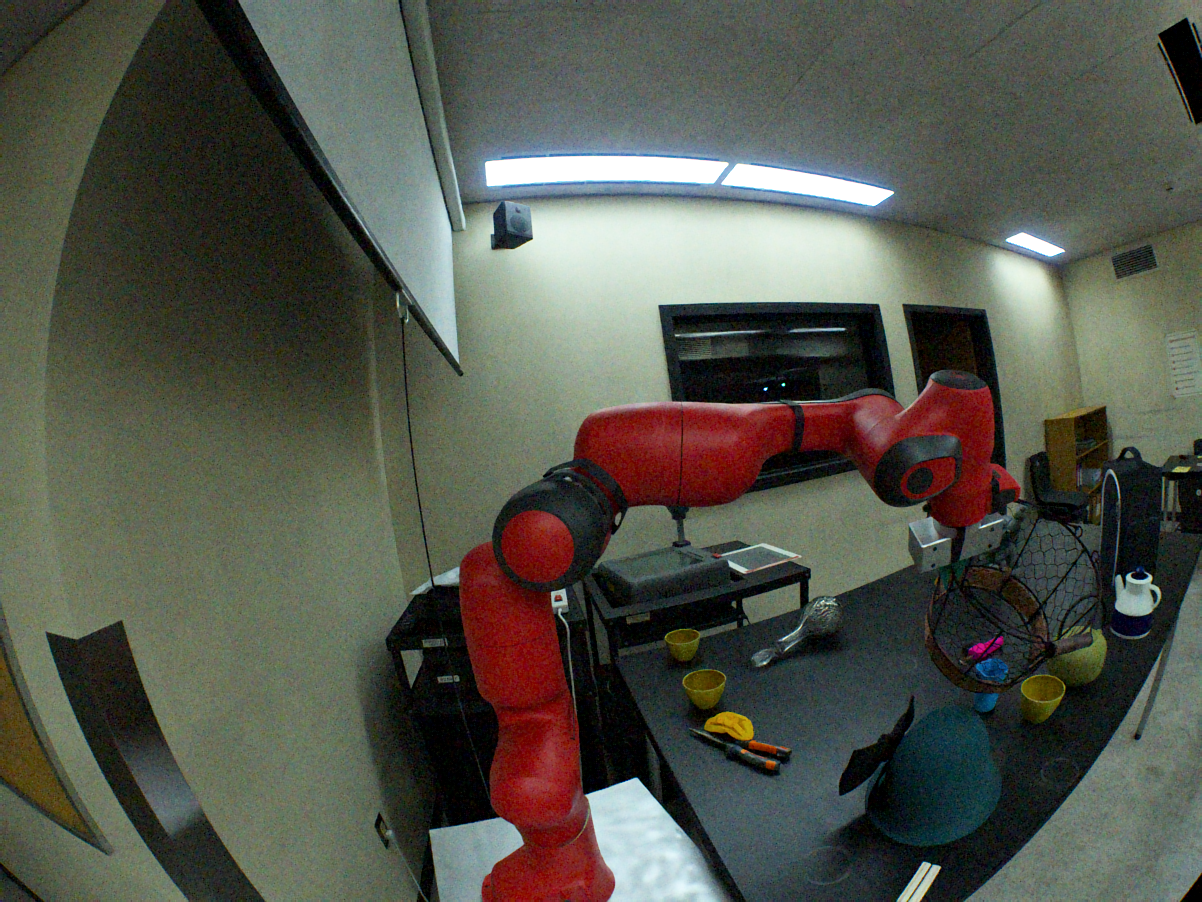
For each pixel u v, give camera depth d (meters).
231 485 0.724
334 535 1.227
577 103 1.368
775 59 1.121
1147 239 1.671
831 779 0.561
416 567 1.881
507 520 0.404
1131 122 0.684
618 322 2.072
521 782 0.392
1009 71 0.836
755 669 1.037
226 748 0.474
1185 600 0.886
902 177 1.841
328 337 1.345
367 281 1.814
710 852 0.486
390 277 0.736
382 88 0.630
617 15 0.948
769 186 2.073
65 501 0.294
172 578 0.491
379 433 1.866
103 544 0.353
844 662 0.948
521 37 1.006
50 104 0.242
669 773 0.709
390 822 0.965
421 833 1.147
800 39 1.004
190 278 0.599
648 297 2.101
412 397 1.916
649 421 0.443
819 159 1.765
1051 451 2.578
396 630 1.256
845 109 1.353
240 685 0.588
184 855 0.250
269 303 0.934
